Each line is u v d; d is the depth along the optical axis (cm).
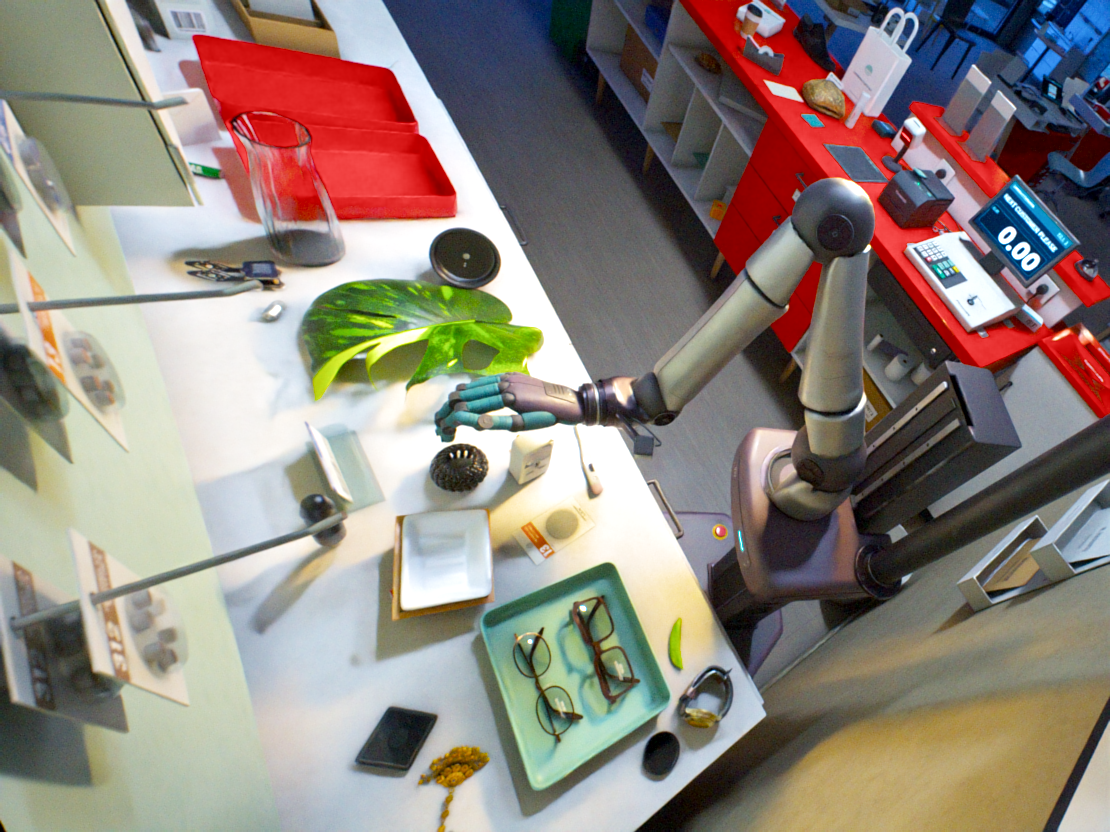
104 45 42.0
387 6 251.9
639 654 71.3
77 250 47.0
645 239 247.3
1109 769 35.1
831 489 77.8
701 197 240.0
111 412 29.0
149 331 66.7
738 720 73.0
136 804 26.3
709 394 215.0
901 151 199.6
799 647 174.6
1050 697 50.9
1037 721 48.4
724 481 196.0
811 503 79.3
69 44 41.0
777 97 190.3
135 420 44.5
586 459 82.2
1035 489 59.1
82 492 31.8
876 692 87.2
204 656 40.5
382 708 57.5
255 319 72.5
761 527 80.1
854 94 221.4
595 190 249.7
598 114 283.6
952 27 640.2
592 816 60.6
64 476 30.5
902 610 141.4
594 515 79.1
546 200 231.4
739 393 222.7
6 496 24.8
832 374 68.1
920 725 63.7
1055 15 918.3
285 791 51.8
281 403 68.5
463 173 103.2
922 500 85.3
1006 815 39.3
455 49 257.9
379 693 58.0
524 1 309.8
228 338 69.9
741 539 81.4
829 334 65.1
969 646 79.7
